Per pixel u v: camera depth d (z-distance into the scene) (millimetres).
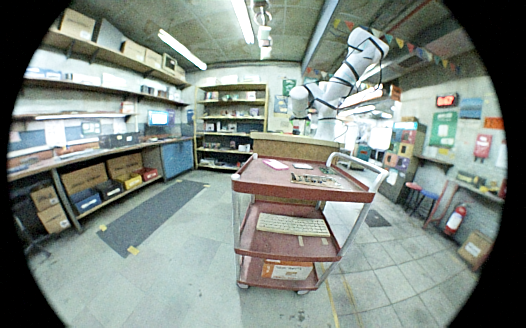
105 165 1214
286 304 505
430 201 993
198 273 660
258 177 447
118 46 819
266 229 573
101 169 1057
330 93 515
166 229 988
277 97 2433
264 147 800
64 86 451
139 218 1023
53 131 470
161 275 572
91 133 948
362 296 459
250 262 673
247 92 2269
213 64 2349
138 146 1286
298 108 667
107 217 879
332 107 547
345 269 686
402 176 1455
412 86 1226
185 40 1441
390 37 603
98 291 285
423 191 1013
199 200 1564
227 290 580
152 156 1817
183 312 398
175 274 610
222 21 1136
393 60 1003
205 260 772
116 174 1292
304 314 437
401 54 836
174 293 488
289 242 510
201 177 2328
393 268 568
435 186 943
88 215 784
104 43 608
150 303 381
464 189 508
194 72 2475
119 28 722
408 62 849
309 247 477
